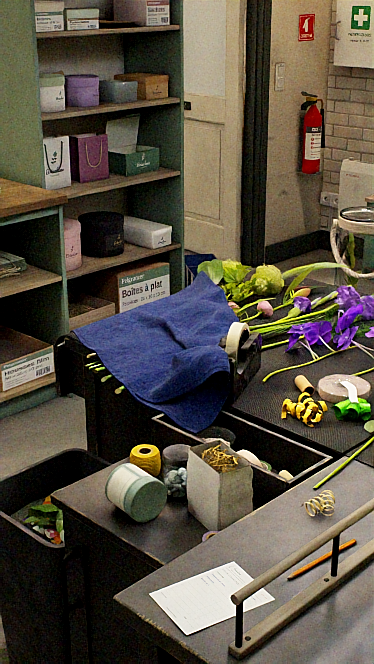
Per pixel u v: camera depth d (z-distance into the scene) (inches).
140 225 173.44
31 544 75.19
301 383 75.04
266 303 91.24
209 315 87.93
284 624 48.31
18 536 76.46
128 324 89.48
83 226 164.75
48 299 150.40
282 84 209.14
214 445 64.57
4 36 143.25
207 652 46.64
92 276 173.92
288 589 51.39
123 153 170.51
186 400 73.19
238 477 61.11
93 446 91.45
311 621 48.84
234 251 222.00
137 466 69.01
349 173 220.28
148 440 85.09
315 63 216.57
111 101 159.85
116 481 64.10
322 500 58.32
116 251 166.67
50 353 150.71
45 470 85.68
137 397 74.66
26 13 137.75
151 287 174.19
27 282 142.70
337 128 223.83
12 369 145.45
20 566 78.05
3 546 79.22
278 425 69.88
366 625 48.53
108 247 165.43
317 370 79.53
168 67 164.15
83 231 165.38
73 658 73.27
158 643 48.78
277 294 98.41
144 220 176.96
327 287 100.53
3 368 144.01
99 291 173.41
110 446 89.85
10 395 144.71
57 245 144.40
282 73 208.12
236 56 204.95
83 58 165.09
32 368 148.59
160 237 171.39
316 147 216.89
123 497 63.19
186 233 233.76
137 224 174.14
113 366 79.06
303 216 229.38
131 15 157.60
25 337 155.50
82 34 145.03
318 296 97.78
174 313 90.78
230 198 218.25
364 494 60.74
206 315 88.11
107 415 88.76
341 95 220.41
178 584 51.82
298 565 53.48
